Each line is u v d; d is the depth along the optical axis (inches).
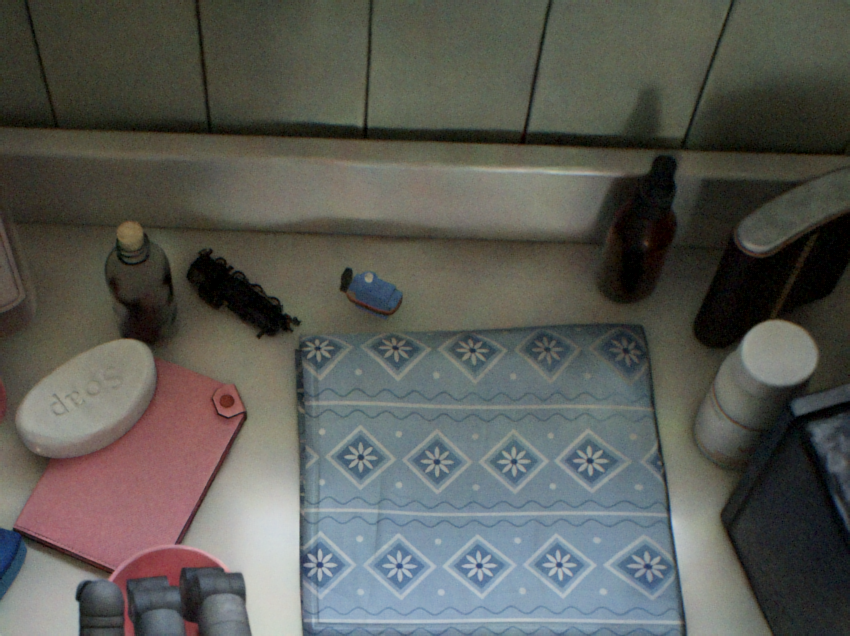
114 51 35.53
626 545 36.11
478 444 37.23
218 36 34.80
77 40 35.27
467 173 36.98
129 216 39.57
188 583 29.96
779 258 34.12
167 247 39.84
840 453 30.87
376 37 34.50
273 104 36.83
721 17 33.19
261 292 38.58
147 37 35.02
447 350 37.27
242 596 28.88
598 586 35.70
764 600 35.27
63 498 37.08
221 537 37.00
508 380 37.19
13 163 37.85
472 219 38.67
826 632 32.47
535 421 37.28
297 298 39.18
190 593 29.60
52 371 37.21
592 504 36.54
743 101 35.59
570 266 39.20
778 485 32.73
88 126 38.10
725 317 35.98
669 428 37.54
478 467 37.04
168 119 37.64
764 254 33.63
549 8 33.41
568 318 38.69
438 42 34.51
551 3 33.22
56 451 36.78
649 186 34.97
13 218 40.01
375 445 37.22
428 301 39.01
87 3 34.15
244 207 38.87
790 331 33.97
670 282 38.93
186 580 30.14
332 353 37.20
